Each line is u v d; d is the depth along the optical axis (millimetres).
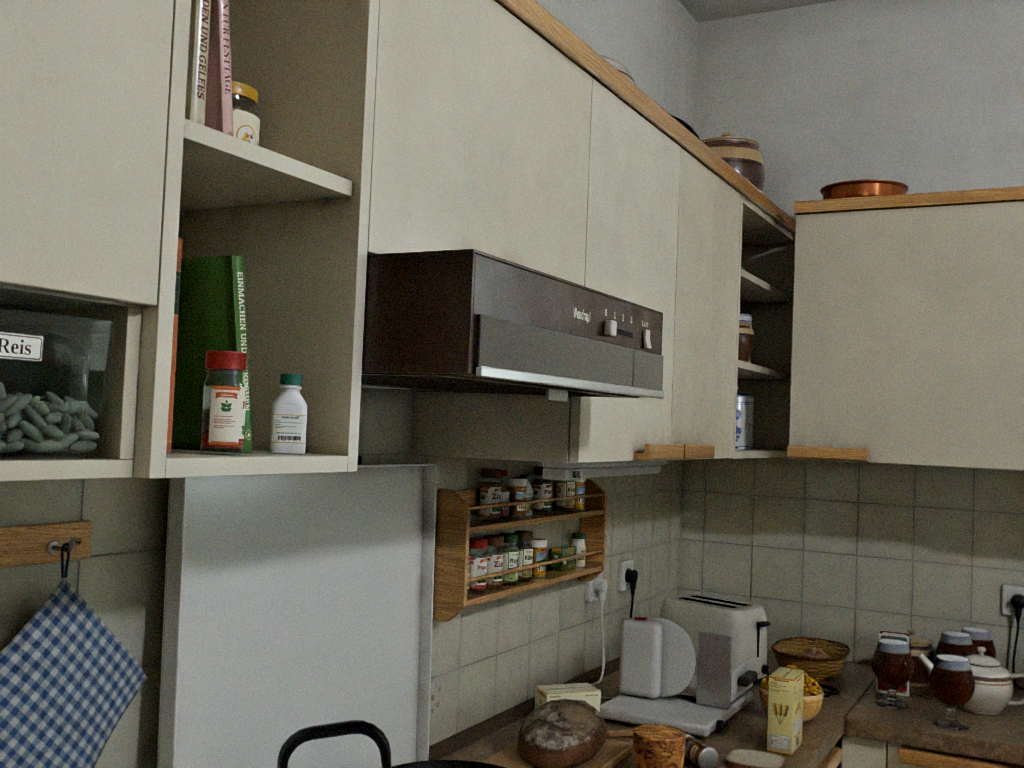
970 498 2771
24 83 782
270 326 1209
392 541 1733
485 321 1130
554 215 1595
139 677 1266
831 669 2633
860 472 2910
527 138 1511
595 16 2527
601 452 1772
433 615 1908
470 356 1103
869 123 2953
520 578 2141
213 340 1094
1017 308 2446
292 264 1198
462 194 1351
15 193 777
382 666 1707
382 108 1191
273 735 1471
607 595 2650
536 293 1238
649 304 1965
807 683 2244
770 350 3033
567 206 1635
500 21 1433
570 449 1697
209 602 1361
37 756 1127
